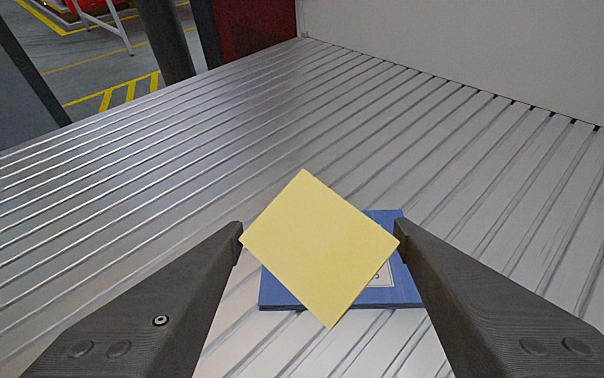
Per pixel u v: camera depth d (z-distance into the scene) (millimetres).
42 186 585
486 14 676
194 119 732
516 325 67
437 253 99
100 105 2353
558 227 459
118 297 82
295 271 115
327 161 596
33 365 62
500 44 686
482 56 724
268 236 123
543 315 69
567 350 60
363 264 111
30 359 363
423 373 332
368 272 110
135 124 729
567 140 605
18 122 1495
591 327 66
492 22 675
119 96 2445
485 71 736
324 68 900
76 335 69
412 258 110
